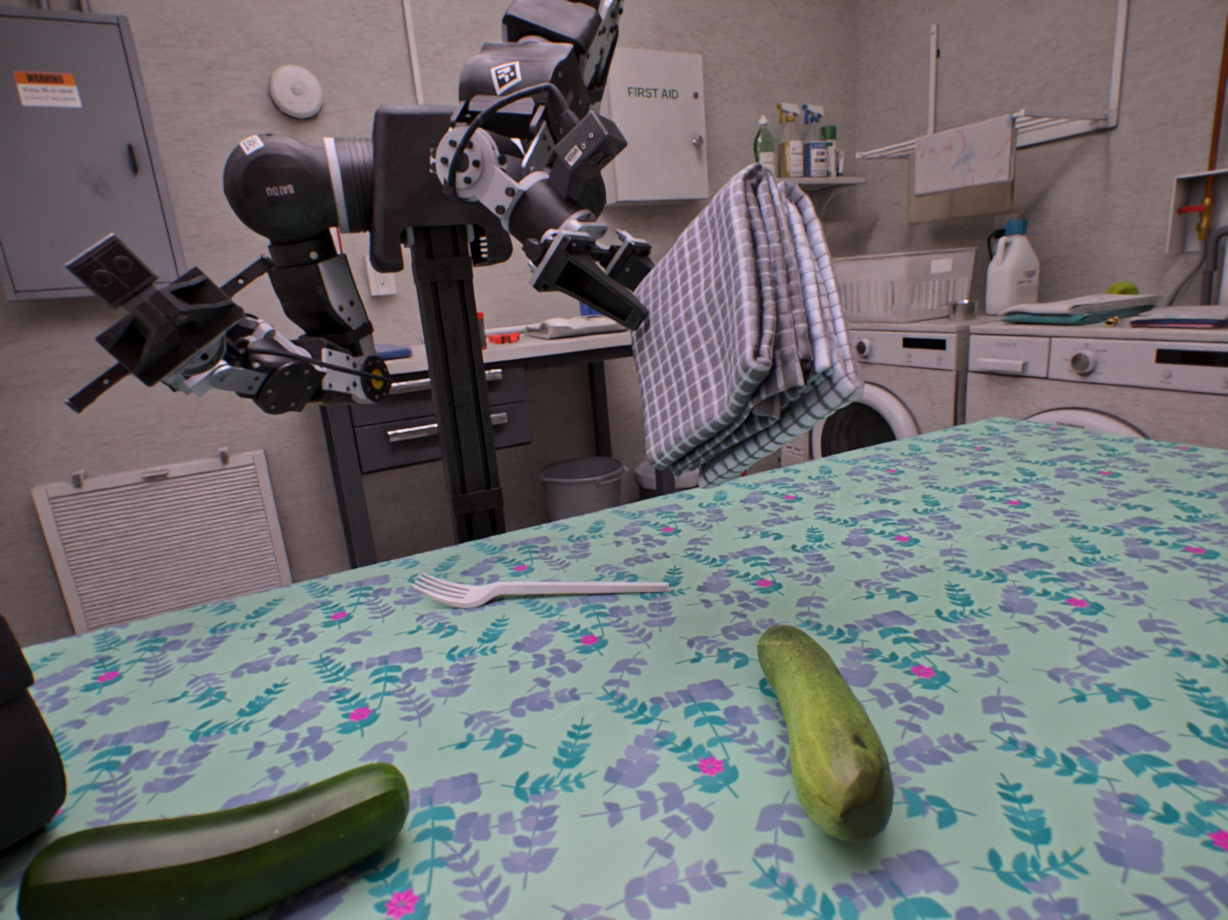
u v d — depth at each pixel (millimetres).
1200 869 289
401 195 724
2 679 323
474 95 581
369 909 302
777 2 2564
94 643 573
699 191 2396
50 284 1661
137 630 590
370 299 2109
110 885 269
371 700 459
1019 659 446
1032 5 2153
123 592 1905
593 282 501
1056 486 760
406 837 340
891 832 320
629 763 379
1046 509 696
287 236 712
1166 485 736
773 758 374
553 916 291
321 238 748
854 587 563
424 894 307
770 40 2581
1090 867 294
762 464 2956
